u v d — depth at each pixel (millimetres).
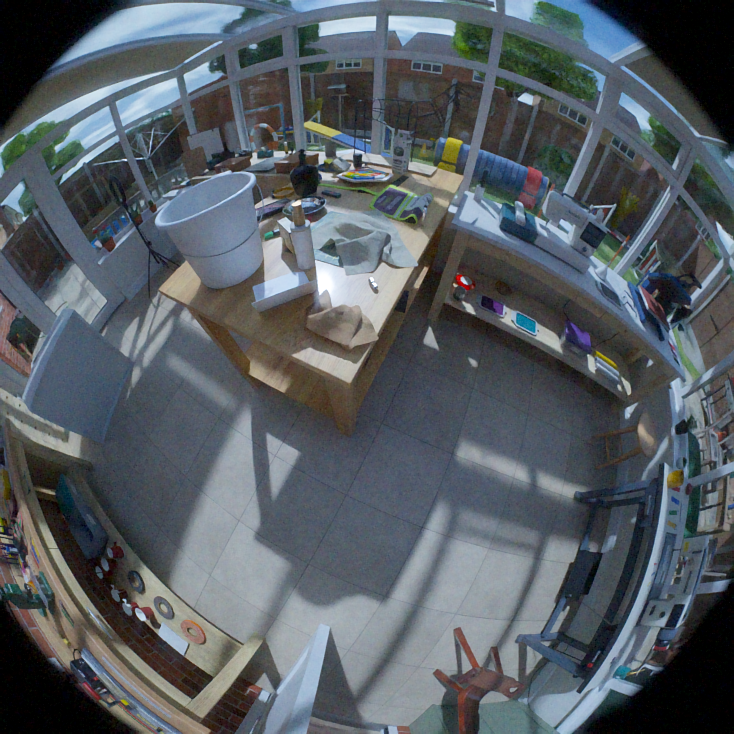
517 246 981
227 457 1270
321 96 3887
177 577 863
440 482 1235
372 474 1260
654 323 824
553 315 1543
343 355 562
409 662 682
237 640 705
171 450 1256
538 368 1573
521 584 886
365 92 3554
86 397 1065
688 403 1338
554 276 979
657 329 804
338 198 927
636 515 741
